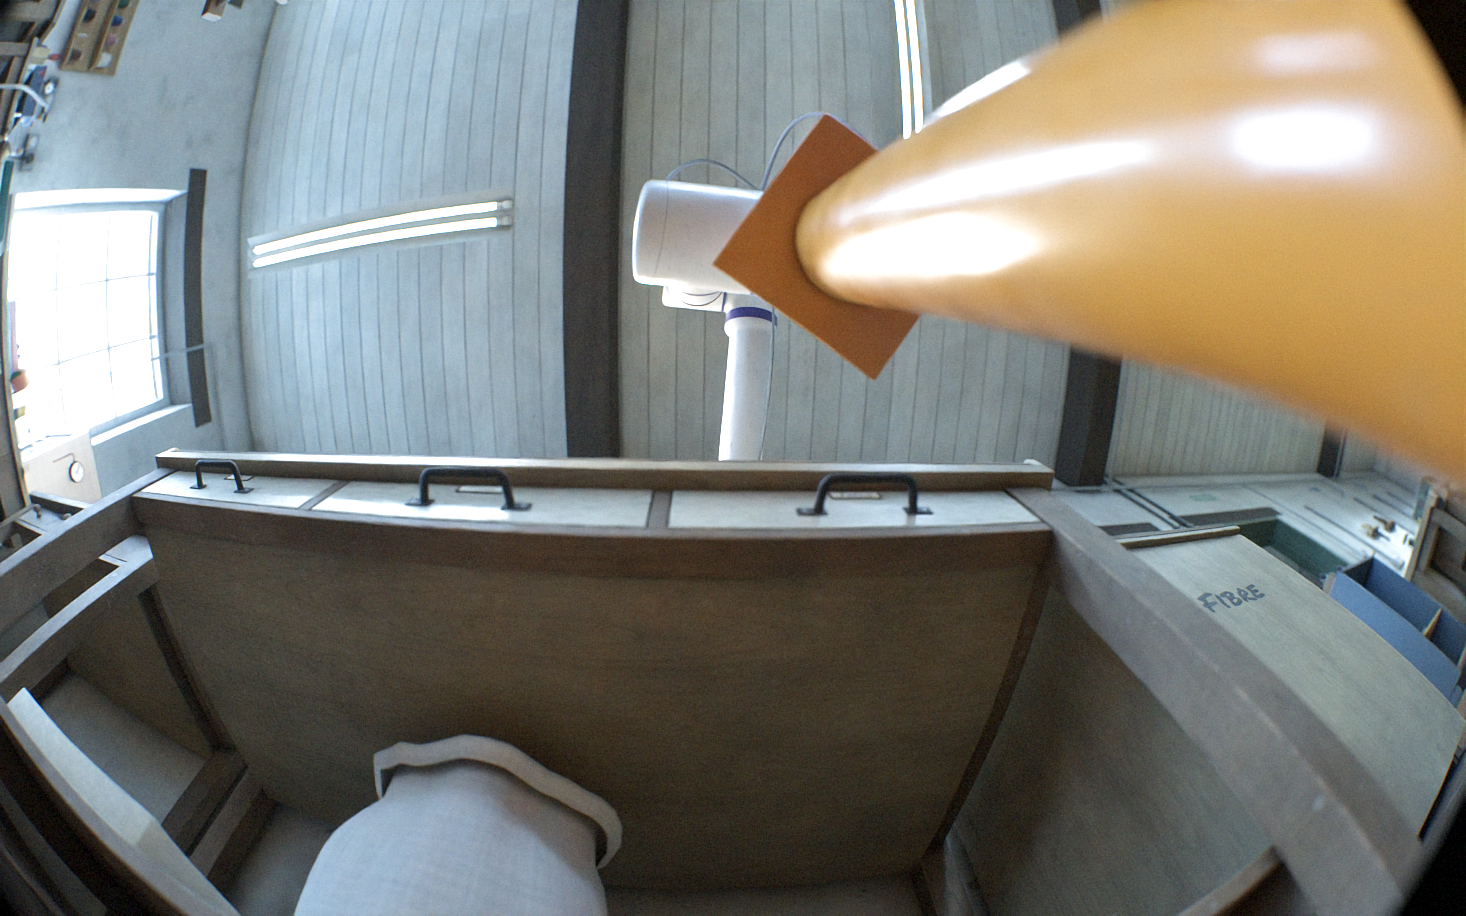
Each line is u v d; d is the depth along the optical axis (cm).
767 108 246.4
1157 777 39.6
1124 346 15.1
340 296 268.1
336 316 271.2
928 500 63.4
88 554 41.0
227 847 54.8
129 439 174.0
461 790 47.8
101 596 50.5
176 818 54.6
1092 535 51.4
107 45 73.5
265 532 53.7
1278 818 14.7
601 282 245.2
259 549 55.7
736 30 232.4
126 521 50.7
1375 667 26.3
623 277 271.4
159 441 199.5
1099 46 9.5
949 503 62.4
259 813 68.7
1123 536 75.7
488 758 51.2
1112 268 12.4
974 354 283.8
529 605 57.3
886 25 229.3
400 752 52.3
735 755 64.1
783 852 71.6
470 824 42.9
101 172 114.5
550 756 64.3
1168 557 69.3
